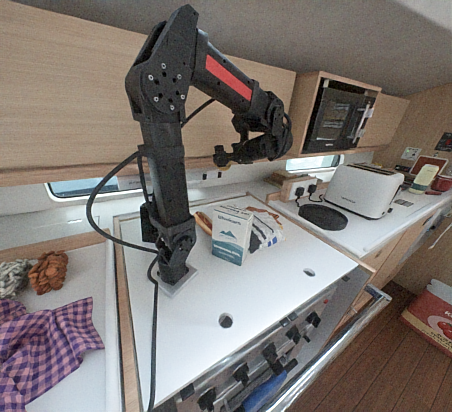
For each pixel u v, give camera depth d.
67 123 0.436
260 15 0.473
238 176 1.019
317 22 0.517
